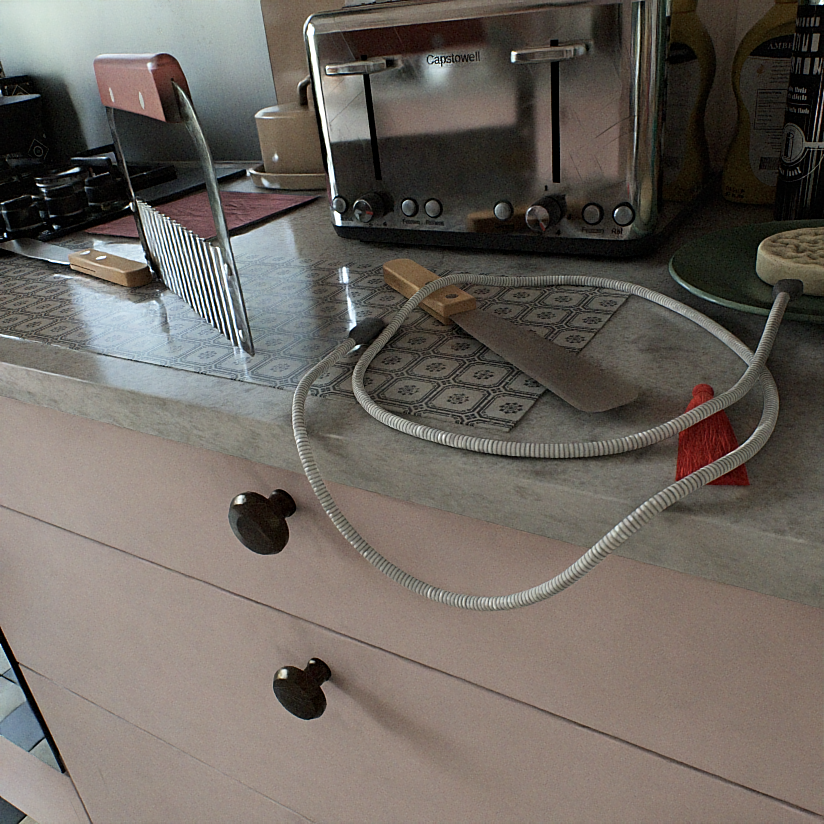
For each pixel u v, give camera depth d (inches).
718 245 21.89
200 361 19.63
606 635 15.34
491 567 16.15
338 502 17.78
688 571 12.57
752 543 11.74
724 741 15.00
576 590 15.21
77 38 48.86
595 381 15.75
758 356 15.58
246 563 21.00
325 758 23.73
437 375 17.43
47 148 54.35
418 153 24.36
